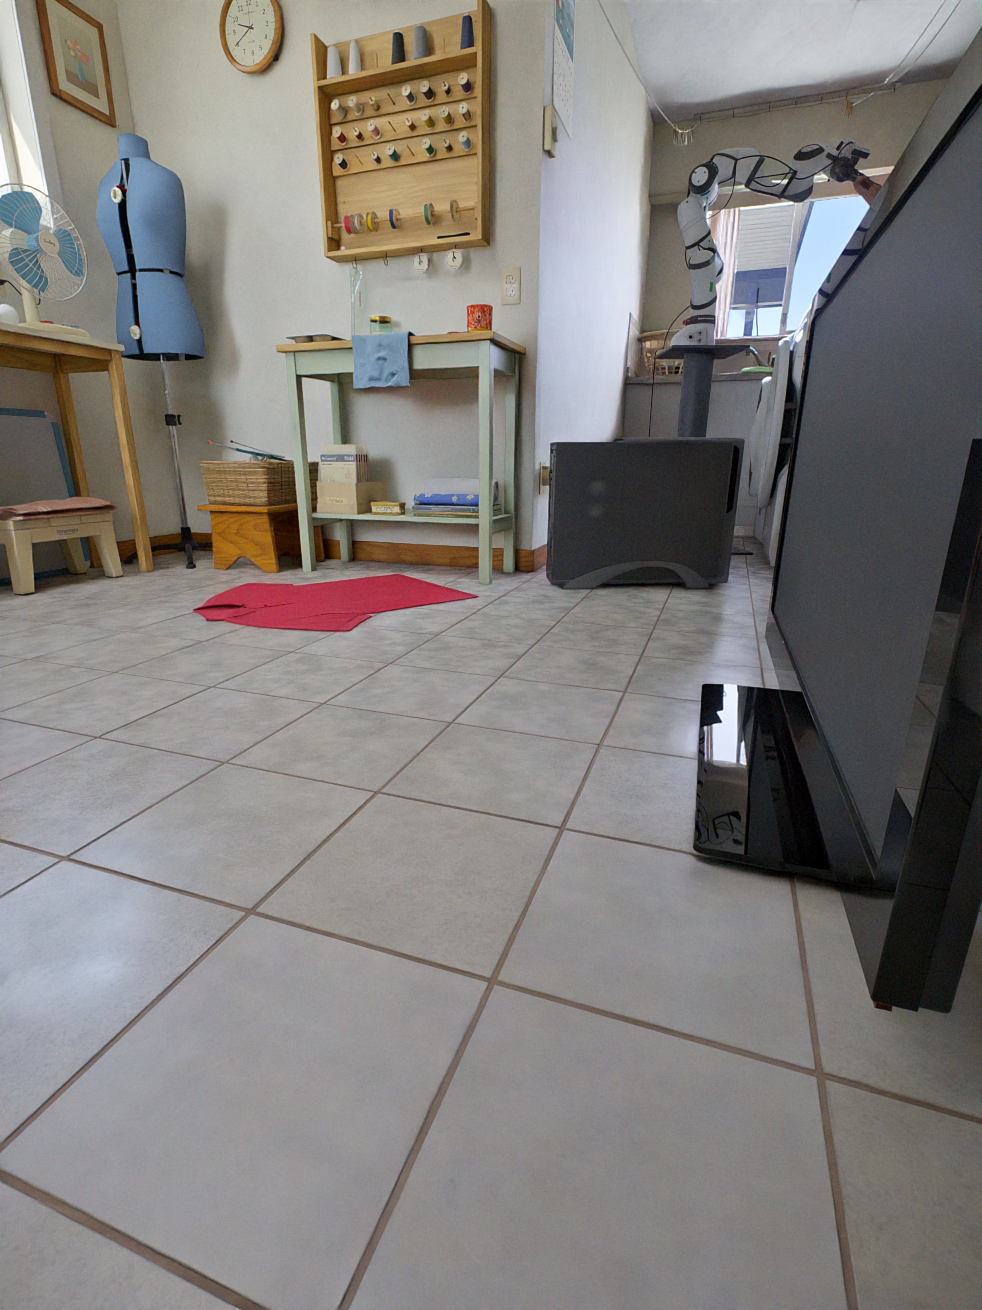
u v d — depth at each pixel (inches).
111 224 91.50
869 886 18.93
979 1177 15.67
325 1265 13.93
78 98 91.94
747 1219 14.80
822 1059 18.77
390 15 84.33
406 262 92.58
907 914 16.68
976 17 120.67
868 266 29.62
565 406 108.10
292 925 24.11
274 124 93.45
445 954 22.66
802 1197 15.25
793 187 104.11
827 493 33.87
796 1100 17.55
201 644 60.01
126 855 28.20
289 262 98.58
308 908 24.94
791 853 27.16
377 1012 20.28
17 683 49.54
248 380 106.77
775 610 50.79
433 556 103.78
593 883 26.46
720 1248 14.26
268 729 41.33
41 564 92.05
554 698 46.82
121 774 35.40
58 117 90.25
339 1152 16.19
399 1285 13.60
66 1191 15.31
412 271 92.65
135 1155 16.11
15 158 89.59
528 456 94.47
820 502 35.70
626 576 86.16
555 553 84.84
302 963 22.23
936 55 132.06
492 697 46.97
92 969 21.93
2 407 87.44
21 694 47.25
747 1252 14.19
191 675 51.49
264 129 94.15
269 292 101.09
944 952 16.71
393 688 48.74
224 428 111.01
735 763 35.18
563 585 85.79
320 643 60.46
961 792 15.42
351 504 94.36
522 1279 13.71
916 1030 19.70
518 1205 15.06
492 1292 13.49
